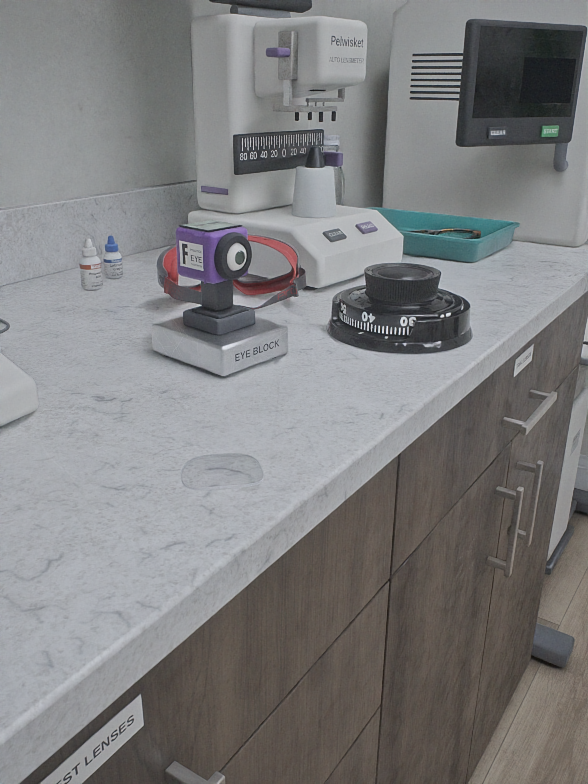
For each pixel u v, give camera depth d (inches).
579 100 51.53
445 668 35.59
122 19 39.41
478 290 35.89
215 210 38.77
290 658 20.87
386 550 25.39
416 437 23.21
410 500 26.31
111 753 14.79
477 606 38.31
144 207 42.56
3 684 12.18
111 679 13.09
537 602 53.49
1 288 35.43
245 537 16.19
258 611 18.70
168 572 15.01
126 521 16.74
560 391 44.01
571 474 70.63
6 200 35.95
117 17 39.11
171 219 44.65
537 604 53.68
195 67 36.44
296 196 37.38
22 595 14.30
